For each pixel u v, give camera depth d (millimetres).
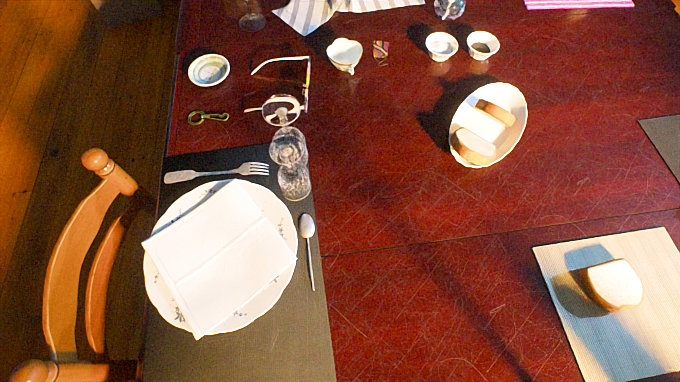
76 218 642
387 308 616
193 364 572
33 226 1463
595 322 602
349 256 659
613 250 662
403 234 680
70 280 630
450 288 632
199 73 860
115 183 707
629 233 677
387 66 884
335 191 722
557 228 685
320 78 865
